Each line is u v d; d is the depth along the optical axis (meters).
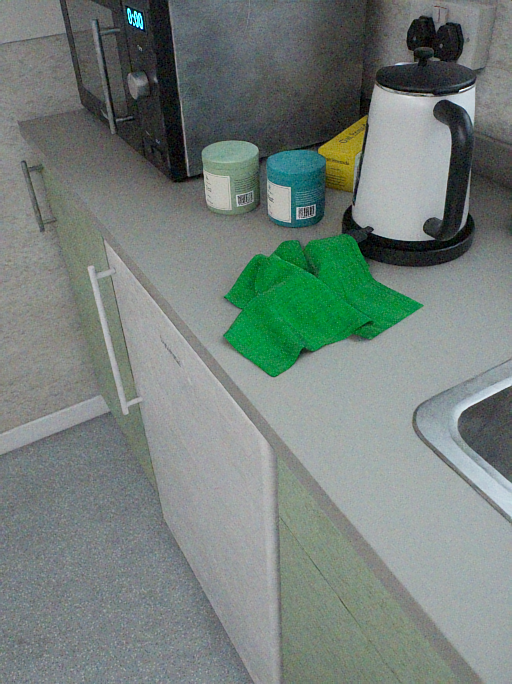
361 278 0.785
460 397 0.618
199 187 1.038
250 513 0.832
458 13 0.932
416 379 0.646
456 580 0.470
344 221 0.875
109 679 1.294
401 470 0.554
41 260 1.554
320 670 0.809
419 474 0.550
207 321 0.742
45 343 1.687
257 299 0.735
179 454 1.110
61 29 1.301
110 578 1.474
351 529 0.517
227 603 1.191
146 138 1.062
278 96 1.044
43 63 1.321
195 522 1.196
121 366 1.354
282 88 1.039
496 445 0.675
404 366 0.663
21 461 1.774
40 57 1.312
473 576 0.472
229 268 0.834
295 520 0.694
